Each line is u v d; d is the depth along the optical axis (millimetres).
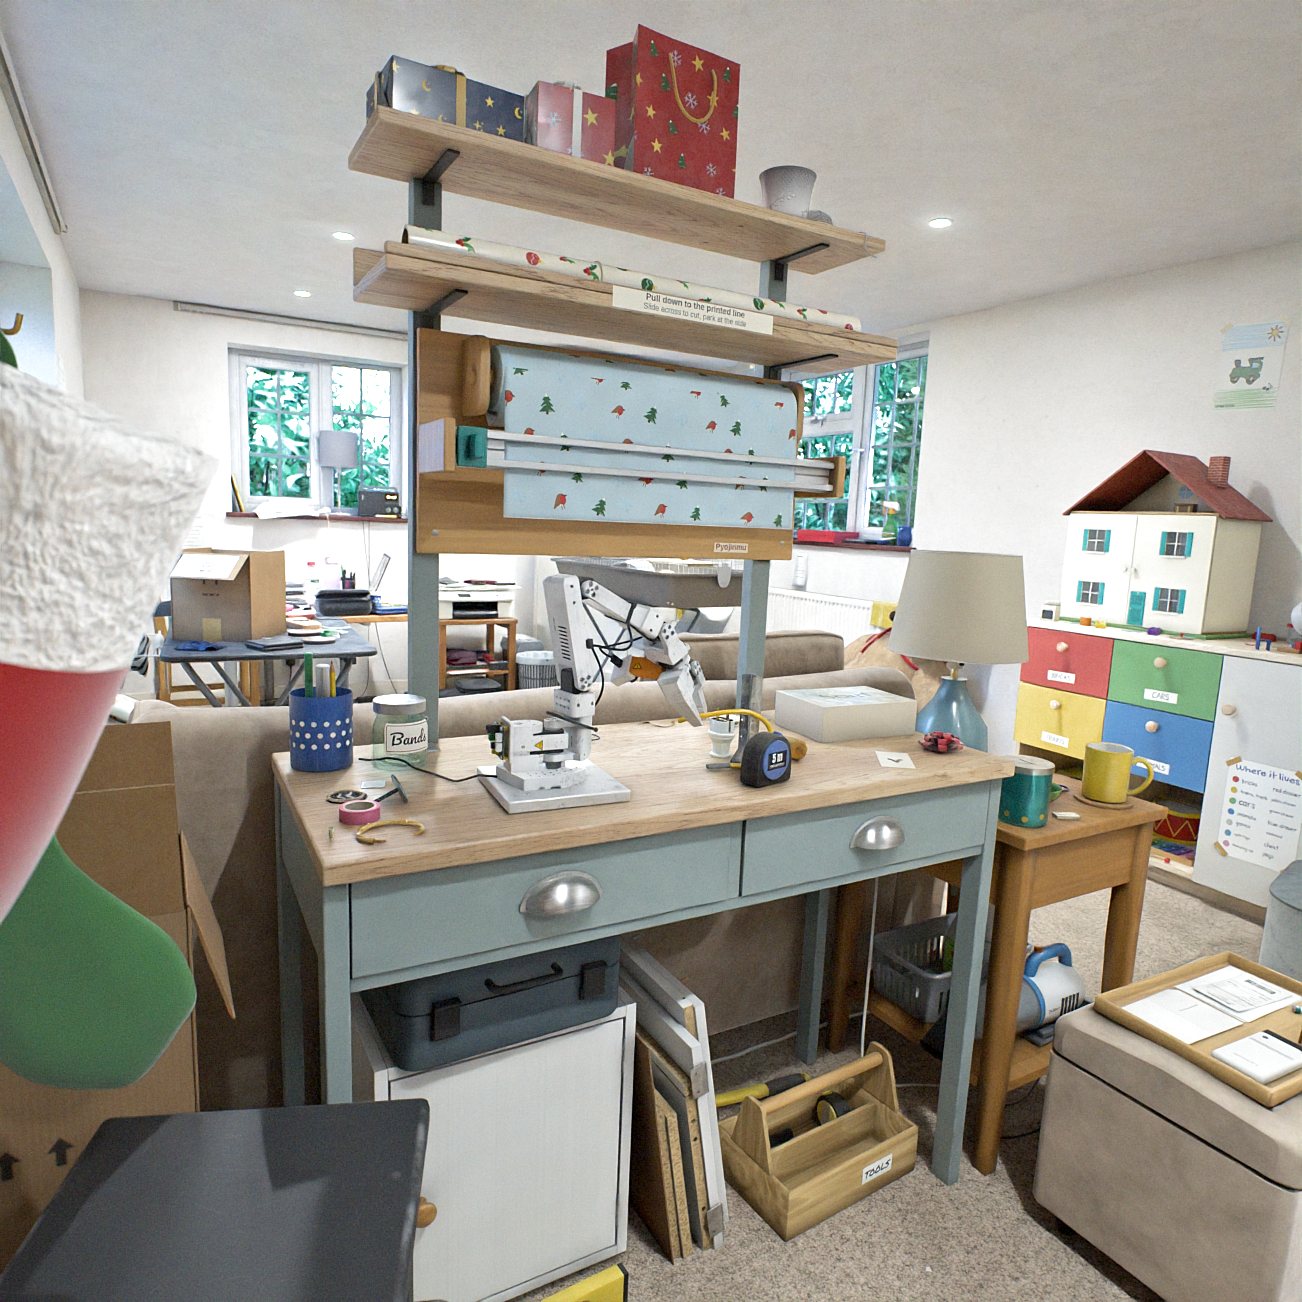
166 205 2937
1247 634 2882
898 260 3212
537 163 1113
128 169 2627
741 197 2663
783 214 1297
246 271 3738
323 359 4877
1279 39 1691
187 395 4431
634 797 1096
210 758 1207
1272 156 2203
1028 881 1430
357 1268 615
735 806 1090
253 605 2276
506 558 5410
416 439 1228
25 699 272
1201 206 2556
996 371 3805
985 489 3881
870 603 4418
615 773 1196
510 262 1077
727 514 1366
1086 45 1750
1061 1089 1336
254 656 2107
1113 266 3159
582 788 1073
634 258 3332
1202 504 3015
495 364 1186
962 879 1420
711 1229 1305
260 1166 706
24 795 283
